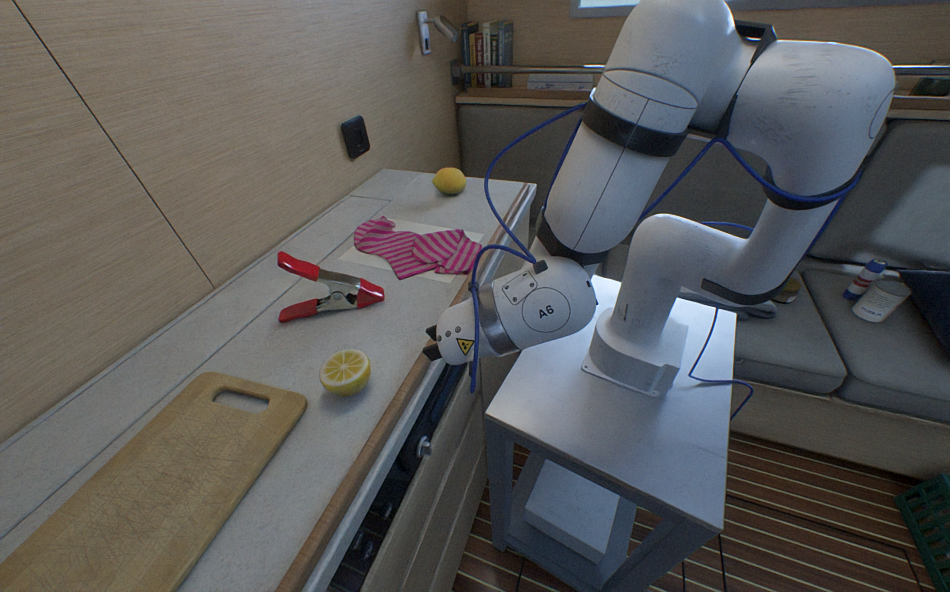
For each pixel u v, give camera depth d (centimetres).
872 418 102.7
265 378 47.4
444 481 68.9
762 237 34.0
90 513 34.5
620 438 53.6
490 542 110.6
